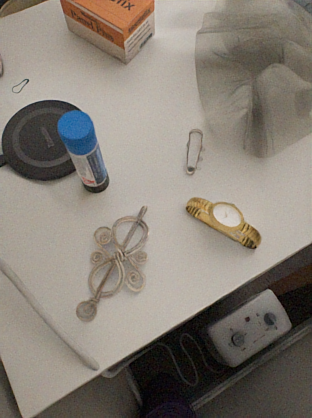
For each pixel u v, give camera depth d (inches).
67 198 13.03
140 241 12.15
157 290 11.86
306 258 51.66
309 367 31.08
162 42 15.74
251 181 13.34
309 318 48.35
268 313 38.39
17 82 14.89
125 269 12.11
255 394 32.74
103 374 11.24
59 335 10.68
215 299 11.77
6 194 13.07
